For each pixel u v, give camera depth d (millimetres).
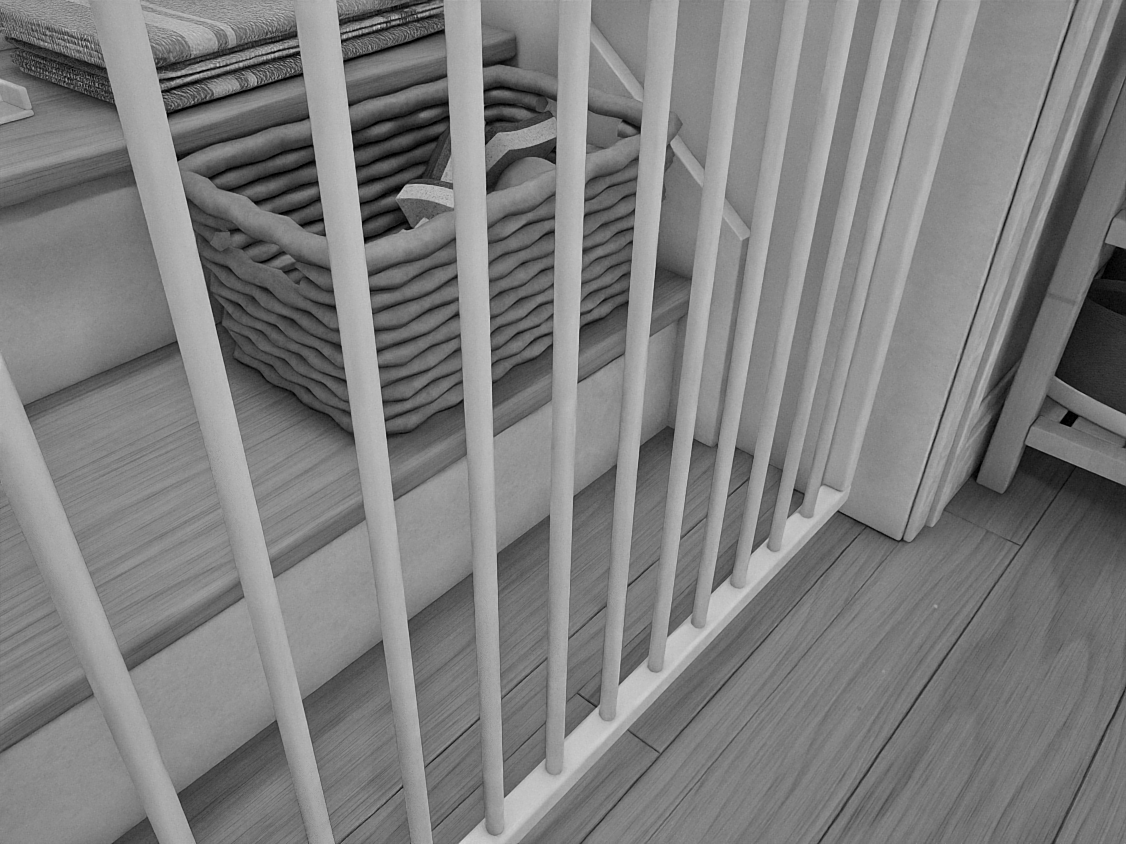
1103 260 1181
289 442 718
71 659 549
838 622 838
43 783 591
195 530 638
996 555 911
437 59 888
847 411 830
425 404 726
